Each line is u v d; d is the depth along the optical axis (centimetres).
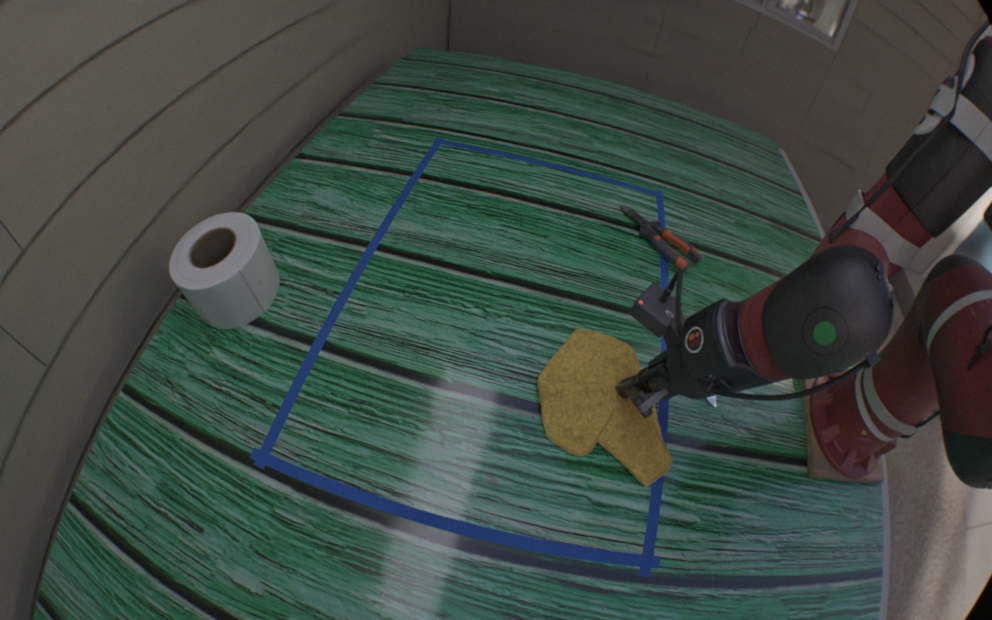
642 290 65.6
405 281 63.4
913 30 86.7
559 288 64.5
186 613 31.4
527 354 57.2
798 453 48.6
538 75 114.3
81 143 36.6
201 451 44.4
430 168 80.9
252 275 52.5
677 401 53.8
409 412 51.0
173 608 31.3
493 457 48.2
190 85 53.7
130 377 48.8
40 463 34.9
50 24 23.3
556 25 162.7
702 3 132.0
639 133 97.7
